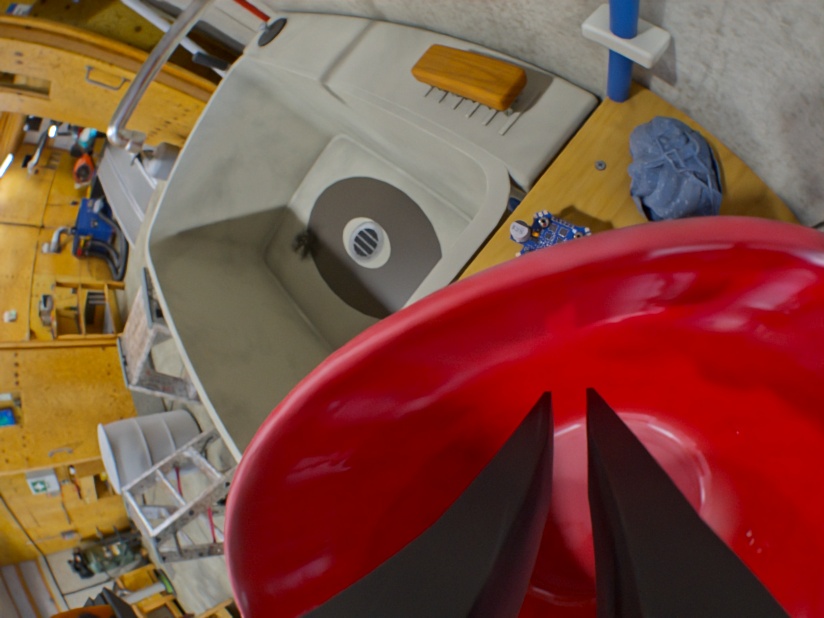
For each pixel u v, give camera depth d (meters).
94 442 1.456
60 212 2.743
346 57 0.301
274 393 0.500
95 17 0.484
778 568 0.060
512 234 0.161
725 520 0.115
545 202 0.184
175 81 0.763
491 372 0.104
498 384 0.119
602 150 0.167
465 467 0.175
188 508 1.128
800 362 0.055
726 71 0.083
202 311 0.523
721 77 0.090
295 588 0.109
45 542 1.790
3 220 1.619
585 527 0.165
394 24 0.275
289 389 0.530
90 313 2.286
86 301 2.292
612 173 0.165
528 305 0.057
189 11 0.150
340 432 0.090
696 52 0.090
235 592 0.086
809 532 0.050
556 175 0.180
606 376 0.133
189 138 0.464
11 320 1.425
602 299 0.060
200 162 0.514
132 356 0.819
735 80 0.083
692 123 0.138
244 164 0.593
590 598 0.157
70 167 3.416
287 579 0.106
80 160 2.984
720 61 0.081
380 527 0.147
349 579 0.133
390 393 0.084
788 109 0.063
